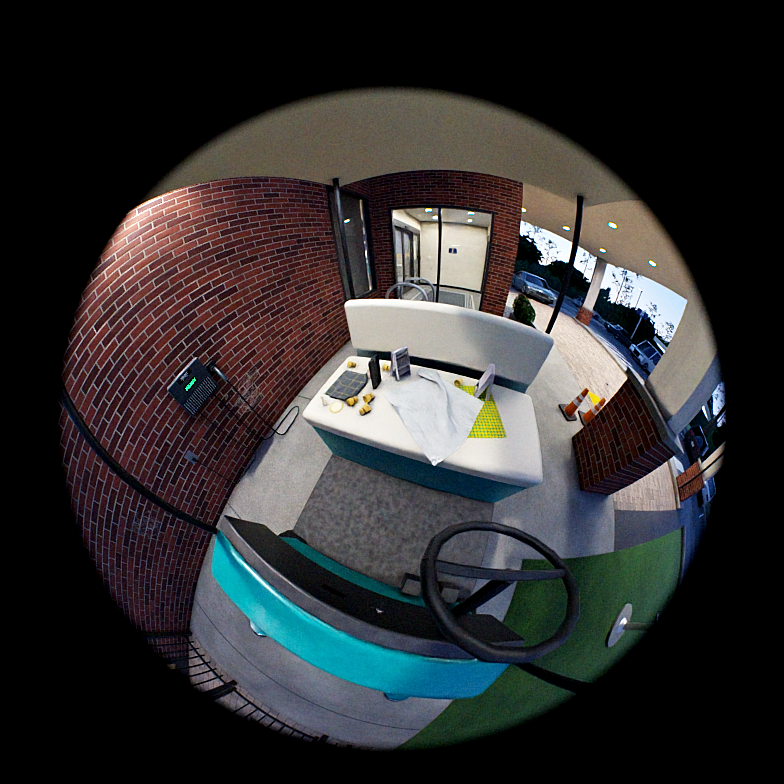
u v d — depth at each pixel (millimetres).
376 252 2297
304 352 1817
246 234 523
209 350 771
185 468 692
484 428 610
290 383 1756
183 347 549
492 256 1724
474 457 546
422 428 630
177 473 612
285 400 1749
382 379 810
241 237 506
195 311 532
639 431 371
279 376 1574
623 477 531
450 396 716
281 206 558
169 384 511
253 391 1308
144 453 329
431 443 590
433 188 1015
